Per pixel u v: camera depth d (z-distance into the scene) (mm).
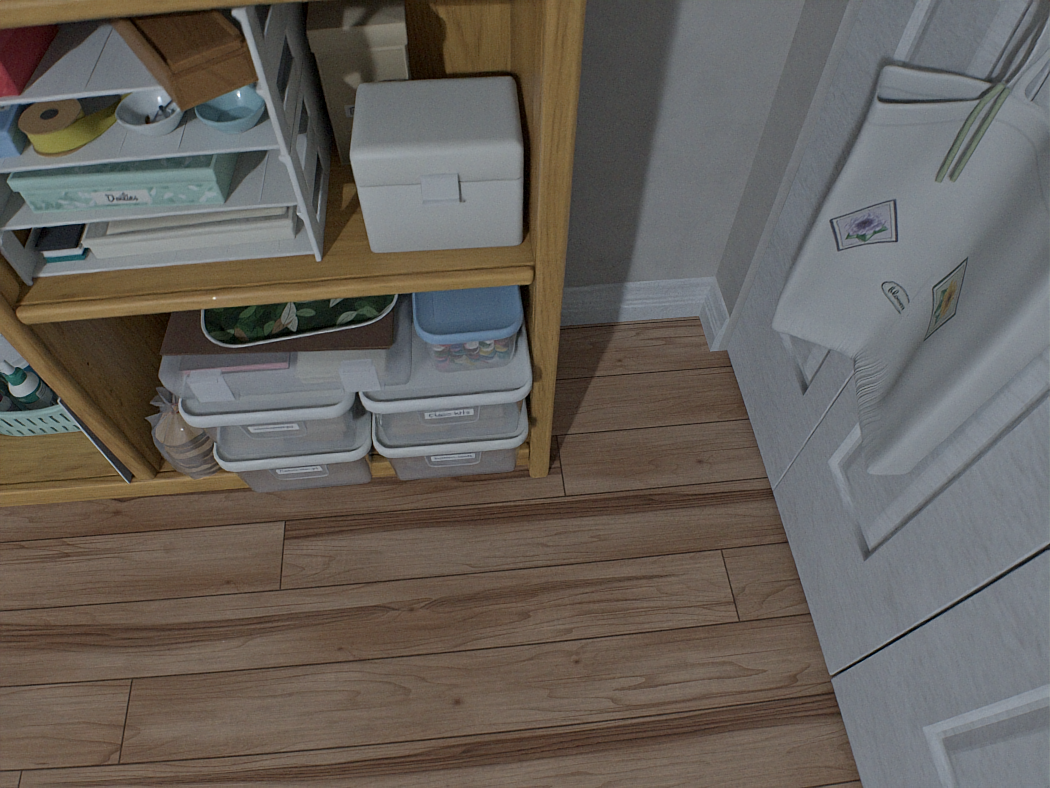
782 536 1122
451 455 997
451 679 1002
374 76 785
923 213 663
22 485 1060
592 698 988
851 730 932
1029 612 596
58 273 775
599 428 1232
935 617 754
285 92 720
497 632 1039
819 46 851
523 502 1154
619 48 908
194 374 814
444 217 754
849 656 927
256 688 992
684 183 1109
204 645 1024
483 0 814
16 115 660
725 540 1118
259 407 860
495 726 967
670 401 1263
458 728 966
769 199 1039
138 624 1040
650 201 1134
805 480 1025
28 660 1007
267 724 966
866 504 864
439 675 1005
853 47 797
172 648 1021
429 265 785
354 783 926
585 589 1075
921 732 769
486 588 1075
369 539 1118
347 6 756
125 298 759
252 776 929
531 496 1160
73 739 949
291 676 1002
